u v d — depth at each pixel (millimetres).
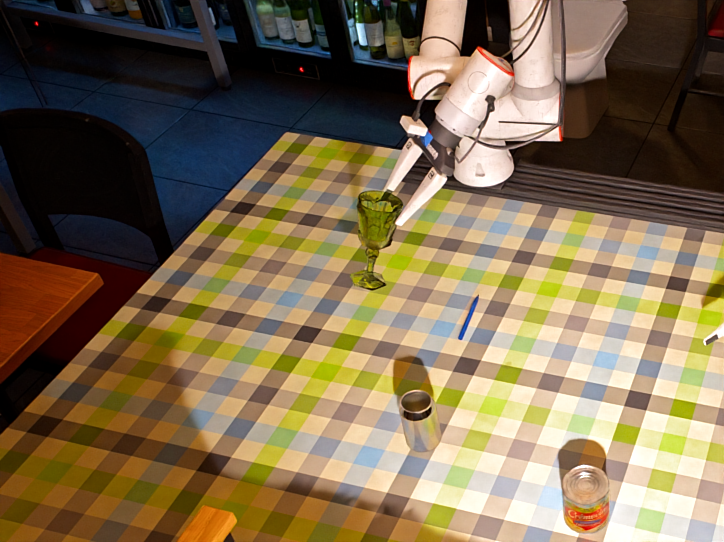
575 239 2264
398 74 4120
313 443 1842
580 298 2118
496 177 2353
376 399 1918
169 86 4311
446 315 2087
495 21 4439
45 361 2522
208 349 2028
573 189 2357
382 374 1966
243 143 3985
